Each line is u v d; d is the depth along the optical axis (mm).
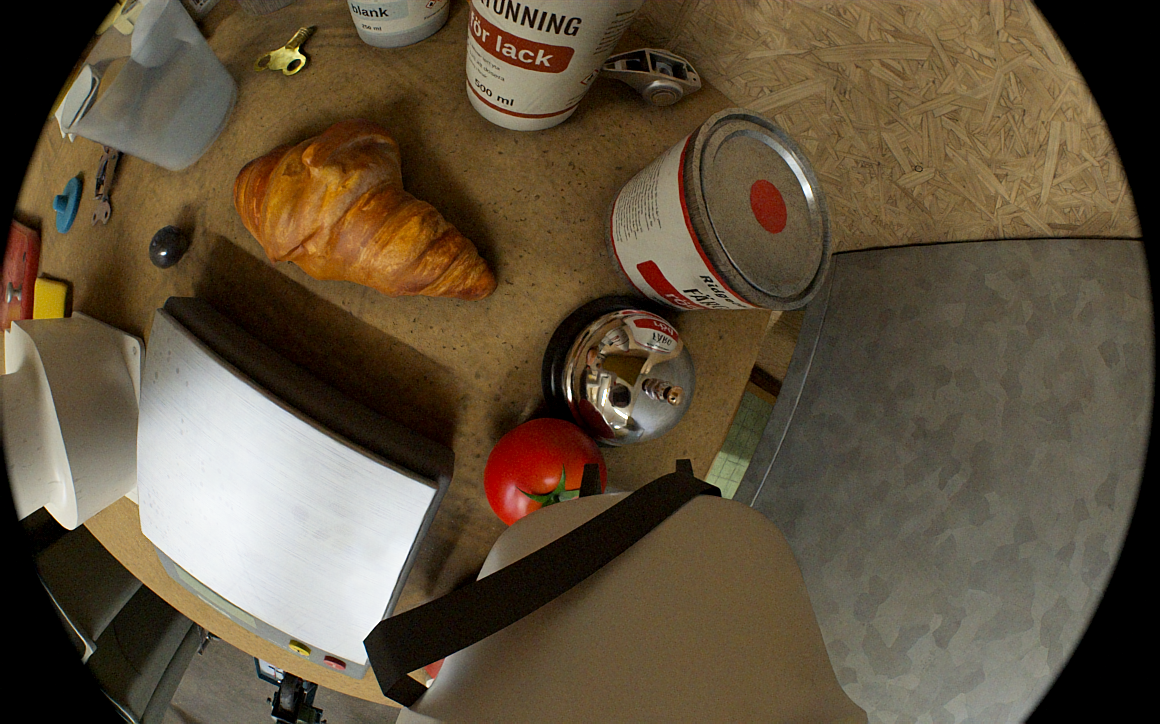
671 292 153
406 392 156
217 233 111
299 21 98
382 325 149
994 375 116
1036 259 83
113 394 70
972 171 102
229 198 110
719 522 55
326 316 140
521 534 63
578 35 84
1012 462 86
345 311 143
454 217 154
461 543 172
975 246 142
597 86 166
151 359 74
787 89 161
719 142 103
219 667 657
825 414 260
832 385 264
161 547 73
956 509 116
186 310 88
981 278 136
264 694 758
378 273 118
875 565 155
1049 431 63
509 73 106
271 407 100
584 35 84
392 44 120
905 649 95
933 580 107
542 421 148
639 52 146
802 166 118
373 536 118
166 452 79
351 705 952
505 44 89
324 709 895
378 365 151
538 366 175
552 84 114
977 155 89
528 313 170
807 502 239
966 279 150
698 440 211
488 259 162
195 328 90
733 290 117
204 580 85
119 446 69
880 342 226
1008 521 74
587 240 175
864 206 218
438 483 132
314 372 140
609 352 144
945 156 113
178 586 100
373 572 118
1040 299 81
